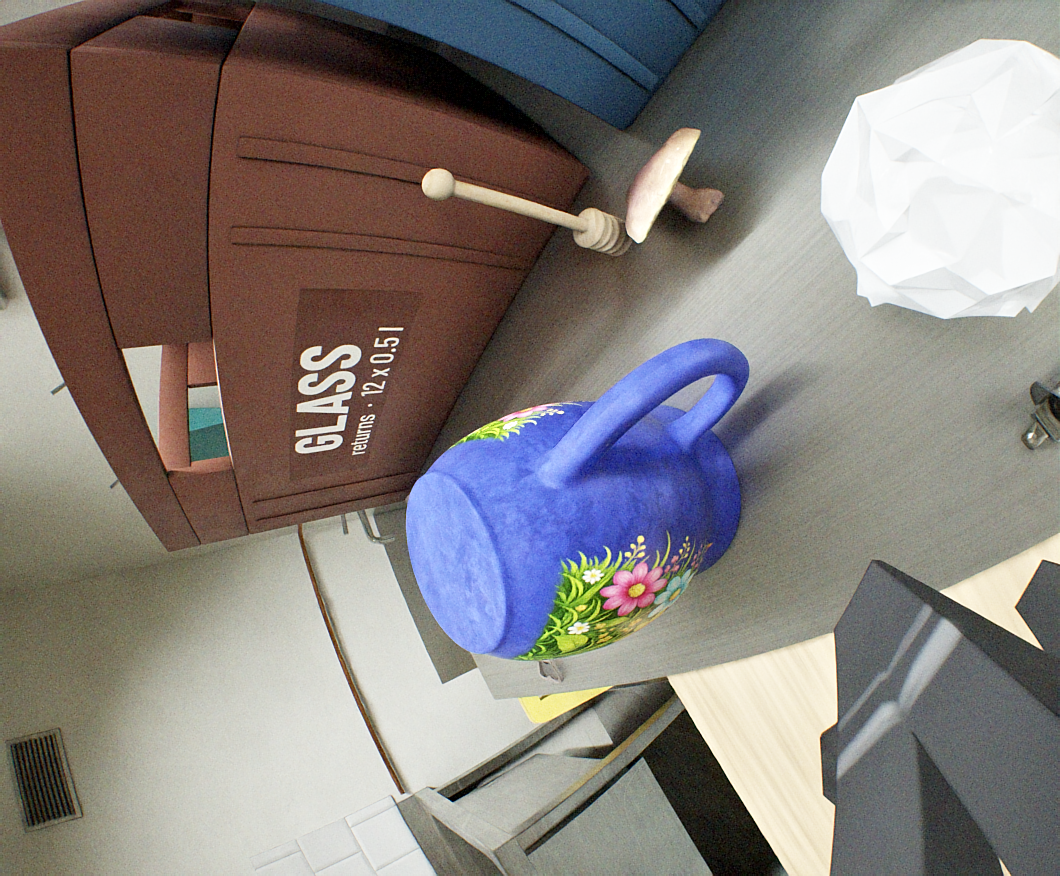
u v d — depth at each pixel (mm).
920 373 113
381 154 139
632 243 195
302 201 138
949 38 70
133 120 73
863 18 88
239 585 999
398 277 202
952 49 71
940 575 113
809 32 105
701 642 199
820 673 309
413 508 136
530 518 107
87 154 70
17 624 536
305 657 1001
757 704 360
